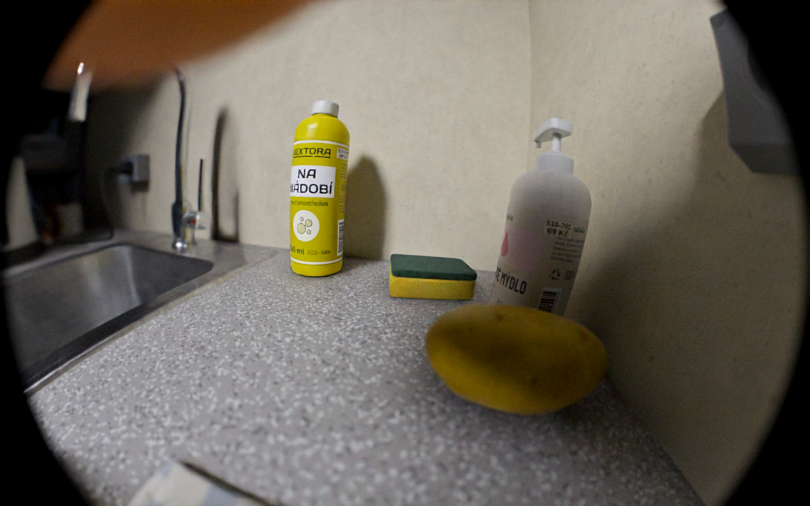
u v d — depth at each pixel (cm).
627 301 12.4
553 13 17.8
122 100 28.6
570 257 14.6
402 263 24.9
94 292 18.9
